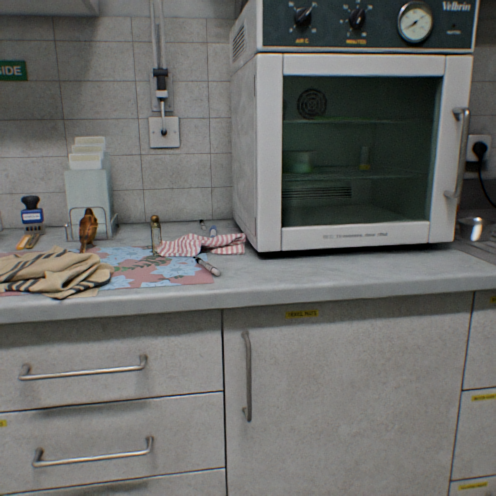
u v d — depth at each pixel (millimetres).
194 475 893
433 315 883
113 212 1229
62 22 1172
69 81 1210
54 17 1166
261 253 997
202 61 1248
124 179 1297
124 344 800
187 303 772
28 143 1234
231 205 1364
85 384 809
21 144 1232
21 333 767
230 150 1322
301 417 897
